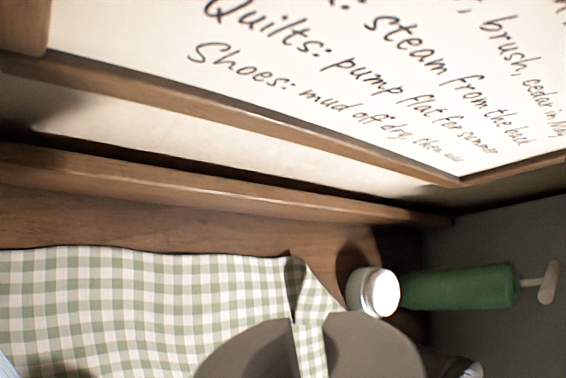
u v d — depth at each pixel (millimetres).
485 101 180
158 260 301
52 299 231
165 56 136
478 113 196
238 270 353
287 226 410
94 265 262
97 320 252
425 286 461
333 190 418
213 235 346
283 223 407
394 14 116
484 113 196
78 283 250
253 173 339
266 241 386
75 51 122
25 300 216
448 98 179
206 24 119
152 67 142
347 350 99
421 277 476
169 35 122
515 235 467
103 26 111
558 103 176
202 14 113
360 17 118
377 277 428
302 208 351
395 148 256
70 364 227
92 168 218
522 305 439
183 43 128
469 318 504
